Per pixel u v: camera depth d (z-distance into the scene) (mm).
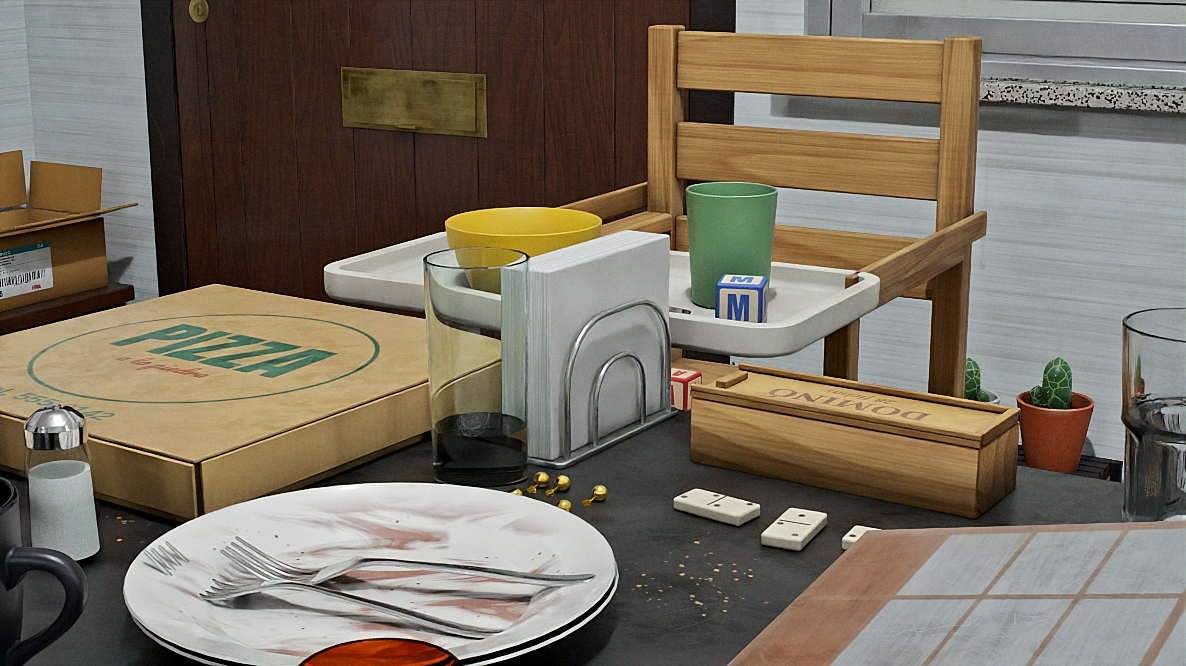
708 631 830
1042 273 2017
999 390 2077
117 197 2823
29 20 2847
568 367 1067
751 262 1292
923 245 1478
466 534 921
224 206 2698
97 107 2804
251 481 992
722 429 1068
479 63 2381
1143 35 1911
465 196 2443
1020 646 688
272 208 2645
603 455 1100
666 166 1772
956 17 2021
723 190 1342
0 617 698
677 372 1653
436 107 2430
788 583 889
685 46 1740
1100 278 1981
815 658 729
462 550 910
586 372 1096
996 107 2004
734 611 854
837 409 1019
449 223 1395
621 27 2249
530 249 1331
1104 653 662
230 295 1362
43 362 1160
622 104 2273
